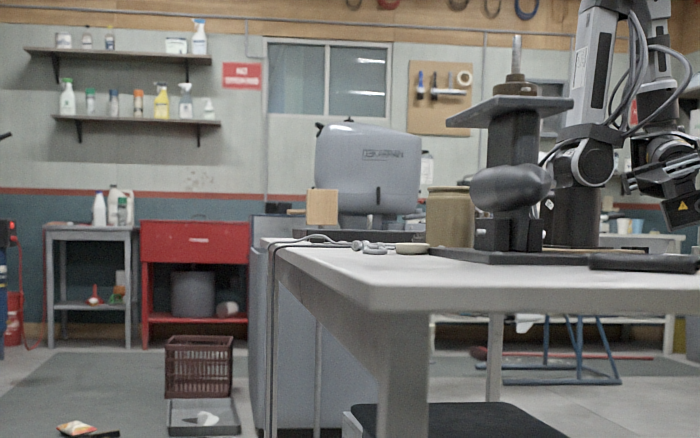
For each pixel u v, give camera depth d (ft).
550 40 19.596
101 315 19.087
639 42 3.527
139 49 18.468
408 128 19.369
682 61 3.424
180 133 18.803
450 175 19.698
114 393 13.141
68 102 18.004
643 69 3.506
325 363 10.314
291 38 18.912
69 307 17.450
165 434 10.676
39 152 18.475
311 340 10.255
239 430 10.716
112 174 18.729
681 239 18.181
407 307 1.924
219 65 18.725
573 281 2.040
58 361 15.991
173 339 13.546
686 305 2.010
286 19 18.721
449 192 3.992
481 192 3.321
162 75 18.598
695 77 18.441
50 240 17.118
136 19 18.381
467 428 4.867
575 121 3.712
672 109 3.723
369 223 6.666
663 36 3.670
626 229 18.403
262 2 18.672
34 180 18.535
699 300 2.012
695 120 18.629
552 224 3.800
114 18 18.321
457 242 4.010
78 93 18.423
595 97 3.648
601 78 3.642
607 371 16.162
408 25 19.080
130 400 12.653
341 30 18.965
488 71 19.503
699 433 11.327
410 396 2.020
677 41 19.984
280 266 5.824
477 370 15.967
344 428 7.116
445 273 2.276
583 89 3.660
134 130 18.670
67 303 18.071
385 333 2.032
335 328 3.007
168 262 19.127
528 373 15.753
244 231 17.494
